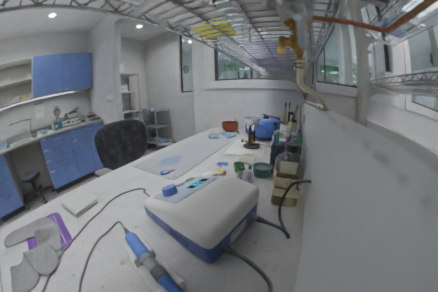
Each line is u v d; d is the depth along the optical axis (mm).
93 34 1864
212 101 1260
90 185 453
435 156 133
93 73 2092
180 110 3292
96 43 1864
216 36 318
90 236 252
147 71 3418
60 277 135
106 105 2077
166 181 498
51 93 1525
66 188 1772
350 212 71
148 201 306
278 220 315
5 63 644
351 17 523
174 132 3552
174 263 225
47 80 1400
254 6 175
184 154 719
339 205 93
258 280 189
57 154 1585
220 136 1012
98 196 398
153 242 267
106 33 1676
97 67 1983
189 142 897
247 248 254
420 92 269
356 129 99
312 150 288
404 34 261
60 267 154
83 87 2007
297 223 297
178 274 205
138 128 1138
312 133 313
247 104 1135
